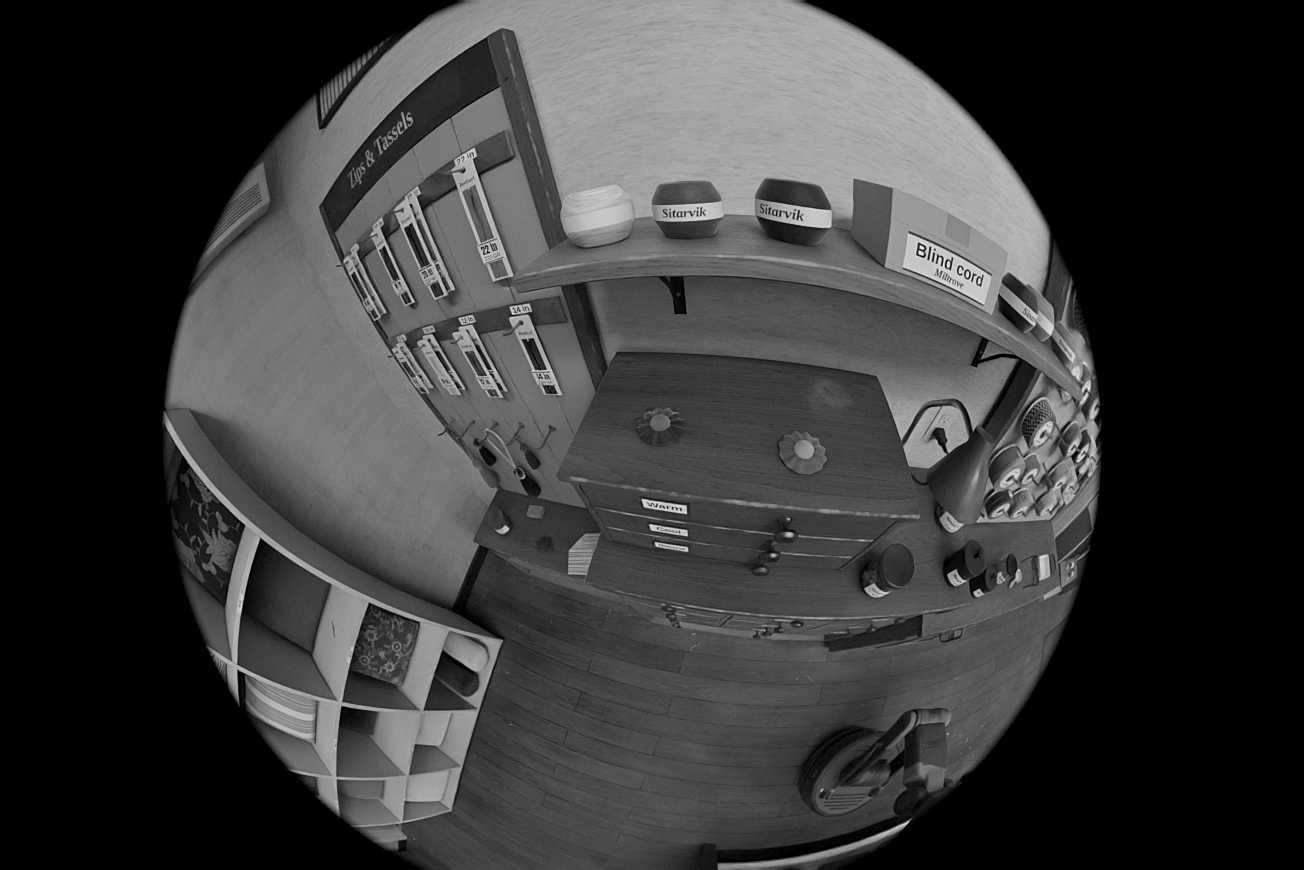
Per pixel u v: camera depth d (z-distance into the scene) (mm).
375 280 509
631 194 349
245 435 371
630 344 587
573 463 417
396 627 842
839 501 305
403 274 488
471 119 214
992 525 490
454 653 1174
